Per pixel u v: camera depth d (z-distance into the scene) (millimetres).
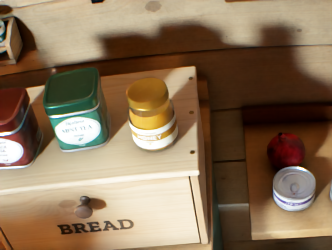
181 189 898
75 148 909
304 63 1174
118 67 1186
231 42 1136
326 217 1127
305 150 1183
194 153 881
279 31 1111
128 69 1191
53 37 1117
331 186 1130
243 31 1113
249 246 1703
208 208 1061
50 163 904
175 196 911
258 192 1181
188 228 977
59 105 835
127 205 925
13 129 839
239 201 1540
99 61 1177
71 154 910
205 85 1202
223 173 1454
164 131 859
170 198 914
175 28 1108
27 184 882
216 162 1424
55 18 1079
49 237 987
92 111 855
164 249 1017
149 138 863
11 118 831
